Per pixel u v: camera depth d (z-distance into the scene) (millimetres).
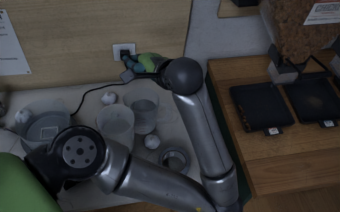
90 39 1076
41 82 1210
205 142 593
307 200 1789
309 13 737
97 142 576
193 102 558
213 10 1101
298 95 1225
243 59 1329
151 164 633
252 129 1114
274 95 1216
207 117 576
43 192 473
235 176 641
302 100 1211
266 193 979
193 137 598
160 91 1269
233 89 1209
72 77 1220
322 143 1105
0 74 1132
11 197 458
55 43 1061
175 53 1217
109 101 1182
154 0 991
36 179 493
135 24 1058
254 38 1264
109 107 971
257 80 1262
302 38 817
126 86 1272
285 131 1124
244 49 1310
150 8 1014
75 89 1244
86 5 959
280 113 1166
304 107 1191
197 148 608
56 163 535
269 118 1149
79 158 554
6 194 460
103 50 1131
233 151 1165
